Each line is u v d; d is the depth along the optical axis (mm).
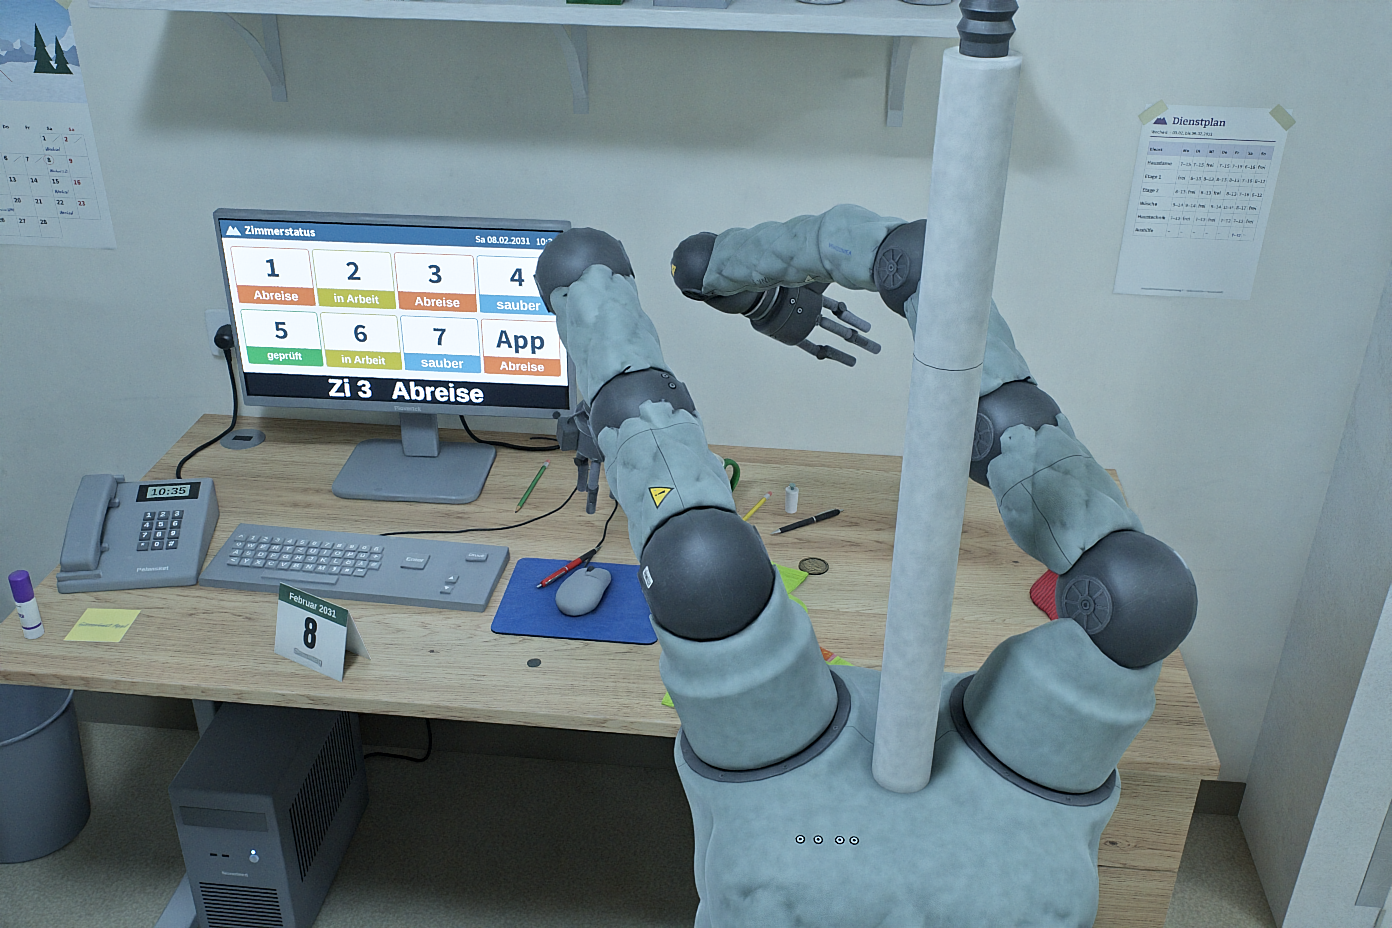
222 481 2178
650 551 1155
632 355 1279
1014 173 2044
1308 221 2033
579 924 2327
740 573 1127
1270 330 2121
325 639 1725
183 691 1722
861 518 2104
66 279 2300
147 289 2293
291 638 1755
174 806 2111
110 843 2480
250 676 1731
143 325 2327
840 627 1845
